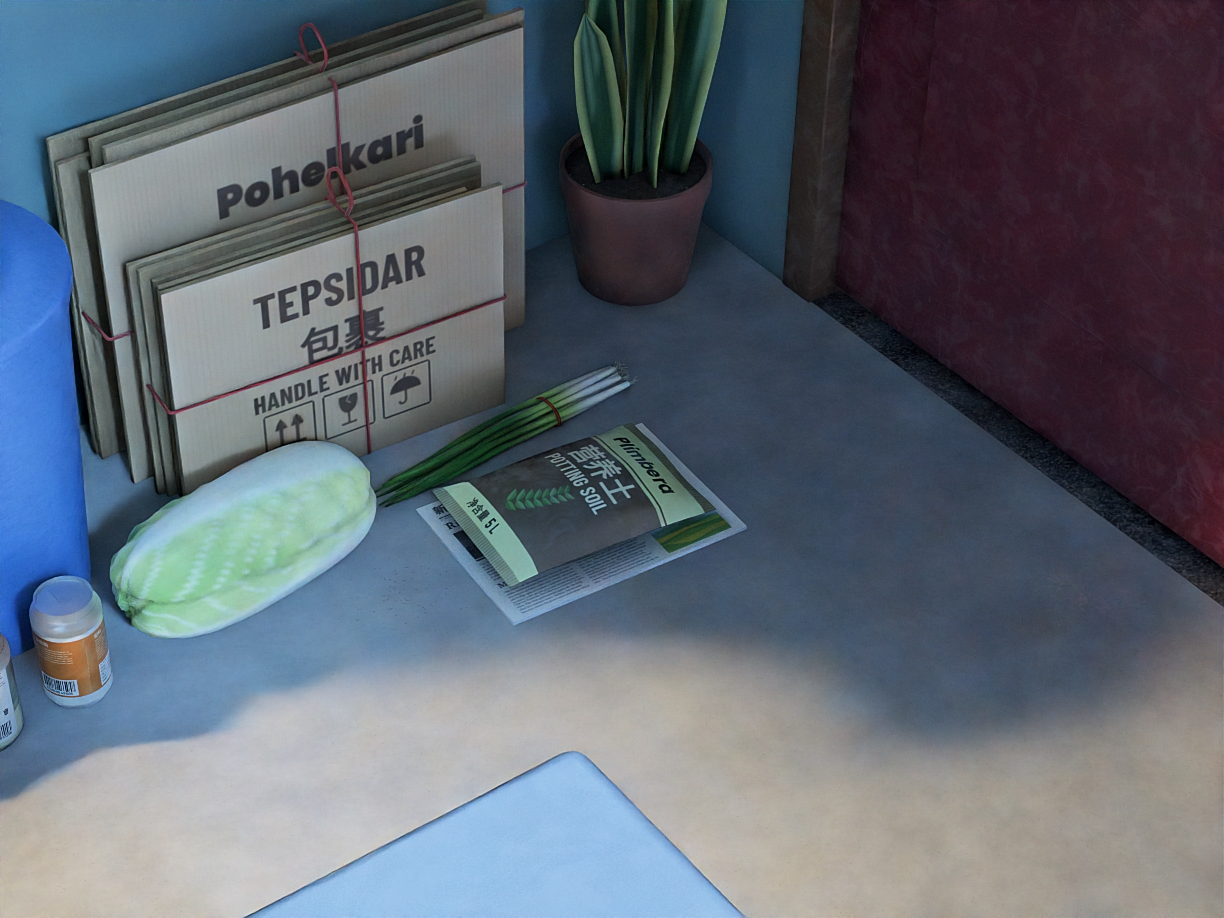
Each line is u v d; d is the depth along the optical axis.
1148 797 2.168
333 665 2.282
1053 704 2.259
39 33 2.271
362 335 2.429
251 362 2.372
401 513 2.458
